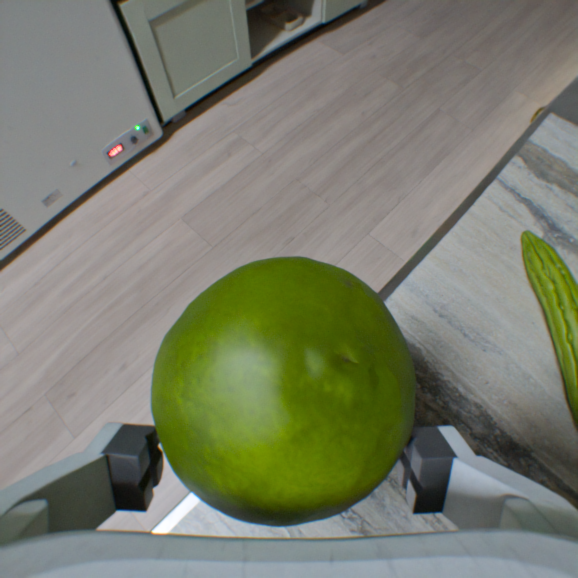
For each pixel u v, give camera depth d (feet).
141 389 3.836
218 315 0.257
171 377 0.261
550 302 0.928
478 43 6.230
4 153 3.585
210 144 5.200
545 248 0.997
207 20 4.372
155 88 4.495
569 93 1.399
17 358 3.961
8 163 3.667
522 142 1.290
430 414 0.908
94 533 0.179
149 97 4.723
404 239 4.547
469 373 0.948
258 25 5.840
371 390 0.250
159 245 4.538
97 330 4.100
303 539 0.184
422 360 0.963
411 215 4.689
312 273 0.279
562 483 0.834
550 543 0.182
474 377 0.943
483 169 4.996
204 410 0.238
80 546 0.171
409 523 0.808
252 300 0.258
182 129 5.328
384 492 0.838
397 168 4.999
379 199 4.794
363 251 4.483
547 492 0.243
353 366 0.245
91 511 0.273
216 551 0.171
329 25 6.403
